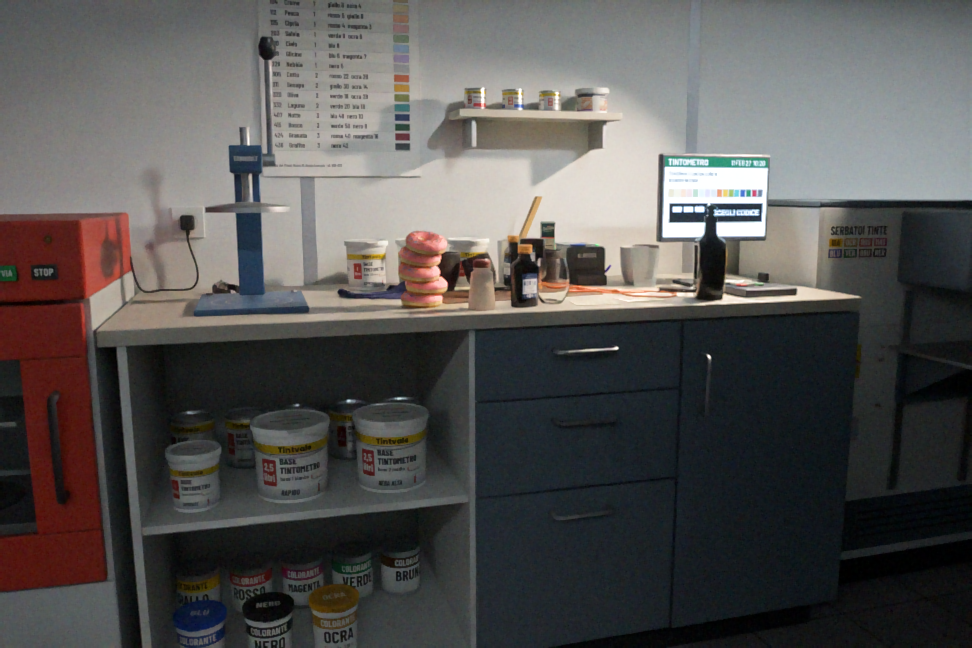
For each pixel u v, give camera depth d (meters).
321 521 2.391
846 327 2.021
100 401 1.601
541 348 1.804
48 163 2.063
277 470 1.782
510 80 2.358
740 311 1.929
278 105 2.189
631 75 2.456
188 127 2.141
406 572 2.153
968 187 2.871
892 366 2.353
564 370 1.828
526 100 2.380
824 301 1.990
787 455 2.032
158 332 1.579
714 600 2.042
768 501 2.039
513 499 1.844
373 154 2.278
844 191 2.729
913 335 2.357
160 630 1.840
